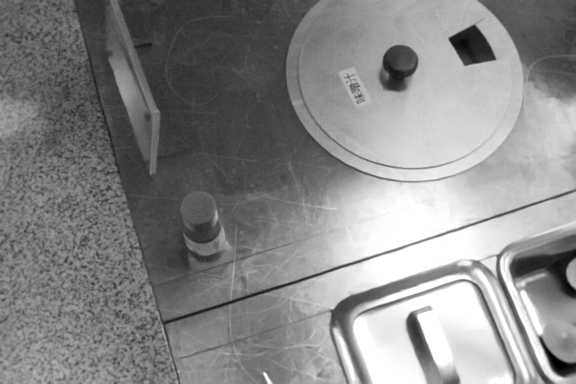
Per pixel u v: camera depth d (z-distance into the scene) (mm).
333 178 907
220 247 862
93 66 962
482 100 937
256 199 898
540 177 907
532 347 831
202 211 798
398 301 854
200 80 954
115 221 889
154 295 864
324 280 864
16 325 845
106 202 897
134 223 902
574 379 818
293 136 926
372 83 945
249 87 950
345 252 875
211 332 843
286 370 828
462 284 861
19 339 839
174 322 847
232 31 979
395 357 832
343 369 828
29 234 883
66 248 877
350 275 866
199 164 914
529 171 910
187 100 944
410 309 849
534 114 937
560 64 963
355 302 848
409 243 879
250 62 963
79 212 893
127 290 860
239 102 943
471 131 922
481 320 846
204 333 842
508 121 930
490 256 873
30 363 830
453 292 858
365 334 842
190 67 961
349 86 943
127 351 835
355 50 962
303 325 846
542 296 918
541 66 962
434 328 811
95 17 988
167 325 846
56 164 914
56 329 844
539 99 945
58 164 914
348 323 840
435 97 938
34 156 918
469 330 843
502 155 918
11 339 839
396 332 842
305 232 884
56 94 948
